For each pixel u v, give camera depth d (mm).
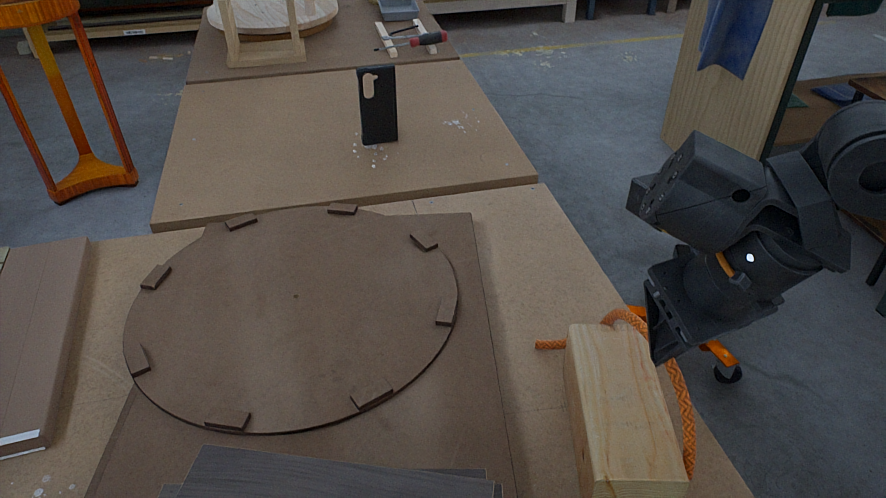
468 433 692
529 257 976
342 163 1212
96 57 3623
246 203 1103
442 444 681
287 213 1025
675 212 443
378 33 1798
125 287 927
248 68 1596
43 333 819
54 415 735
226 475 570
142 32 3661
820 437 1551
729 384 1685
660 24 4008
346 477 568
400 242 960
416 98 1445
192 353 781
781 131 2325
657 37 3818
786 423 1584
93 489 655
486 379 753
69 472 684
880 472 1473
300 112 1391
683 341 515
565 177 2534
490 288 919
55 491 666
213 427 694
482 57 3579
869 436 1552
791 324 1863
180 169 1198
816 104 2506
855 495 1428
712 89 2379
